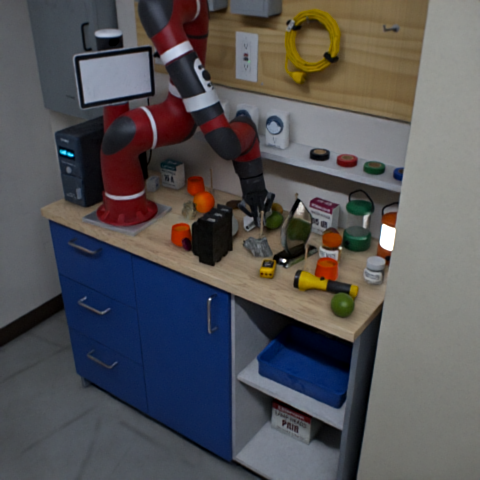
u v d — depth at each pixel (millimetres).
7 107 2534
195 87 1616
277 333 2168
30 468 2282
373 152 1859
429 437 1656
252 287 1733
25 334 2981
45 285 3013
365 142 1861
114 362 2374
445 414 1589
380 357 1637
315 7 1750
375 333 1710
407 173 1362
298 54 1790
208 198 2098
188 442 2392
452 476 1667
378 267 1707
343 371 2013
